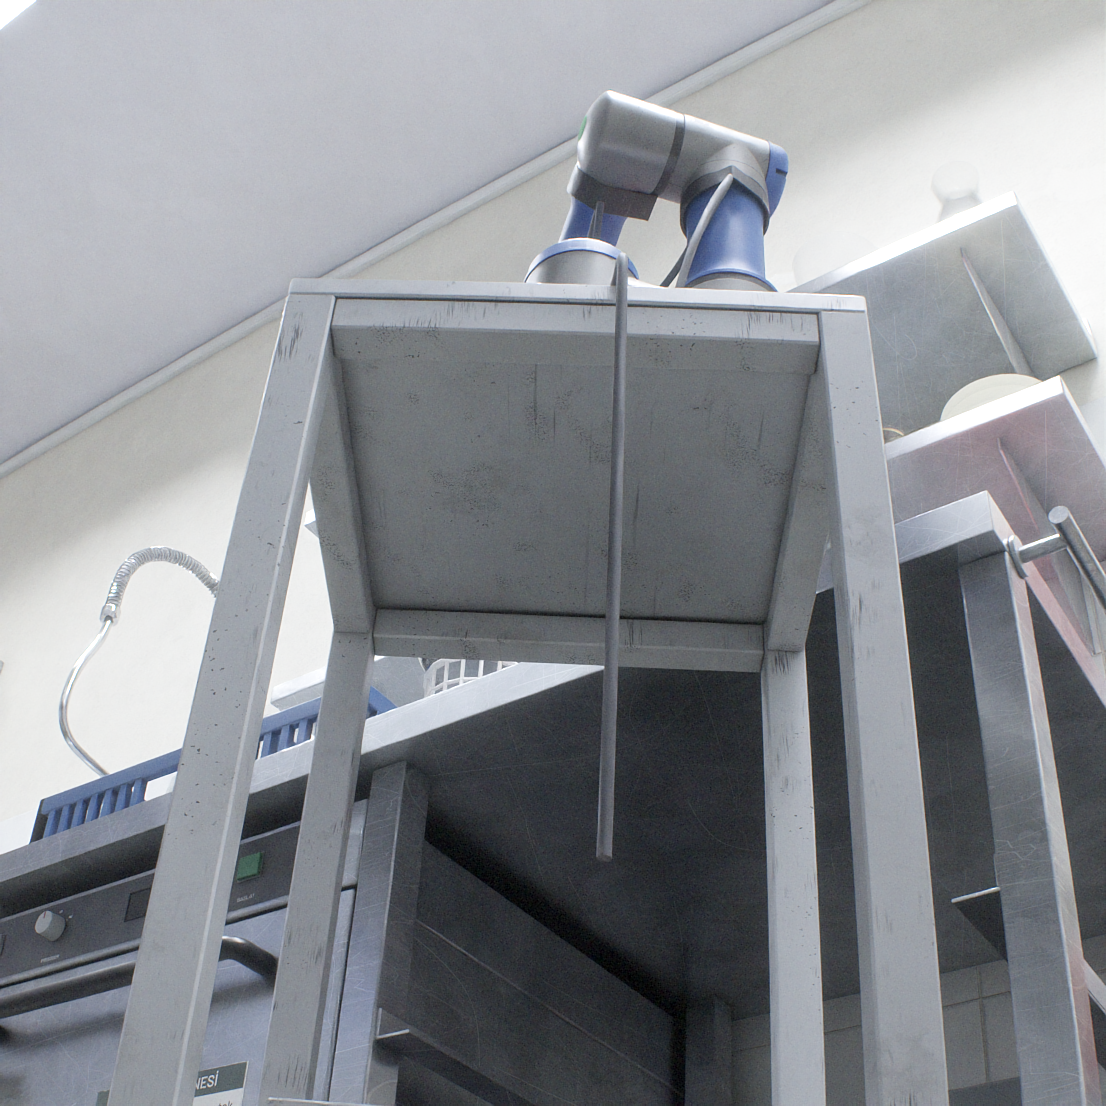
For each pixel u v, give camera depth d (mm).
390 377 995
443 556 1134
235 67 3106
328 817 1074
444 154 3250
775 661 1143
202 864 707
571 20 2967
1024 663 1070
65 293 3635
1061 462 1729
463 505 1089
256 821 1536
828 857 1511
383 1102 1247
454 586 1161
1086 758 1343
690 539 1099
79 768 3064
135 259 3539
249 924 1448
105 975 1453
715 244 1226
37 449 4021
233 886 1492
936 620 1206
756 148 1296
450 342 930
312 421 888
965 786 1393
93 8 3006
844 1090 1700
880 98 2644
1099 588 1162
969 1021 1652
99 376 3852
